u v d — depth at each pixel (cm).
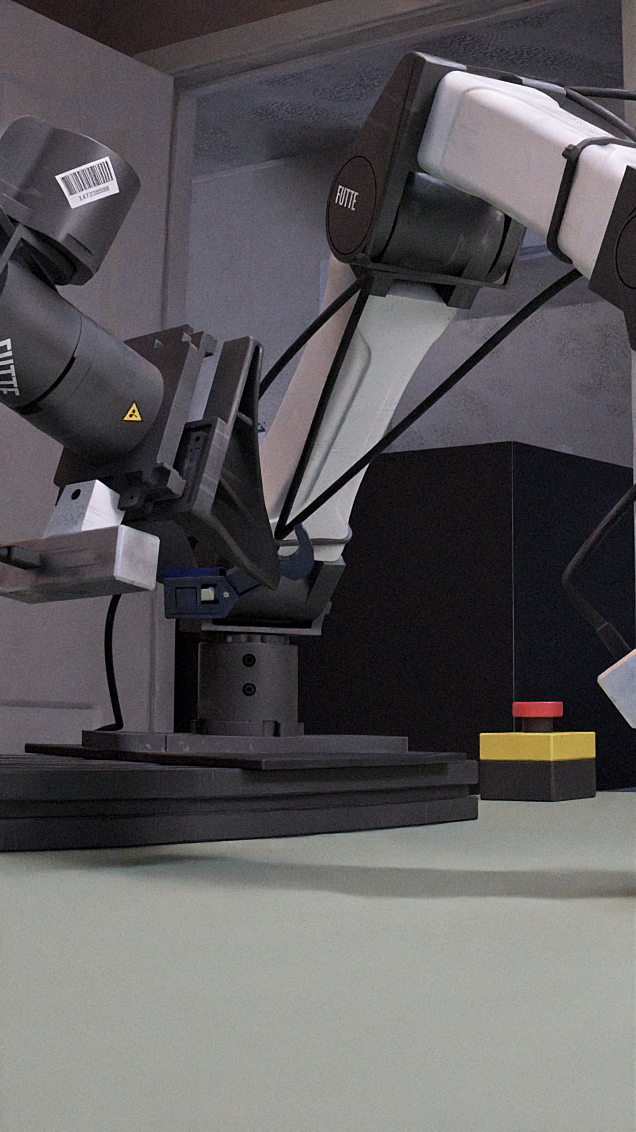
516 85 90.4
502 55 407.7
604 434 687.0
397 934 52.7
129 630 274.4
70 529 75.1
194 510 75.9
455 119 87.2
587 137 80.3
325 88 428.2
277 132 458.9
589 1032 36.1
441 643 276.2
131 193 78.9
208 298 481.0
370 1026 36.8
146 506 77.5
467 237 92.2
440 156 87.6
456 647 274.5
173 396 78.7
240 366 81.1
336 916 57.0
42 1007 37.1
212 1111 28.0
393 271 90.1
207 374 473.7
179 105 315.4
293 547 99.4
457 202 91.9
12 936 48.2
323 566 100.8
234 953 47.5
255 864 75.0
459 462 284.0
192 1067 31.6
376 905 60.5
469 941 51.2
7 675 248.1
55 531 75.7
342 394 94.9
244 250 478.8
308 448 94.3
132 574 72.4
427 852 83.0
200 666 101.6
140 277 293.2
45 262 76.4
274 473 98.6
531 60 410.8
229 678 99.8
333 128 457.0
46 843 76.3
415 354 95.5
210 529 77.1
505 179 83.4
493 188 84.1
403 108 88.7
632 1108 28.7
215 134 460.6
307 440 94.1
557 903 61.2
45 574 74.4
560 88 92.6
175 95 316.6
